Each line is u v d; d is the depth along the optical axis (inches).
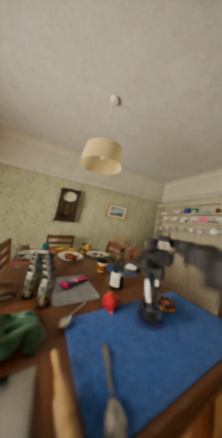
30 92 46.65
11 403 10.18
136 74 37.74
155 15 26.94
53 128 64.18
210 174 93.09
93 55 34.46
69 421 8.74
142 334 17.87
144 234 115.27
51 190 79.78
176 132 58.42
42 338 15.27
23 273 33.02
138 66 35.81
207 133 57.12
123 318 20.55
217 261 5.81
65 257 49.32
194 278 72.24
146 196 115.61
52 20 29.09
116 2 25.86
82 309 21.88
